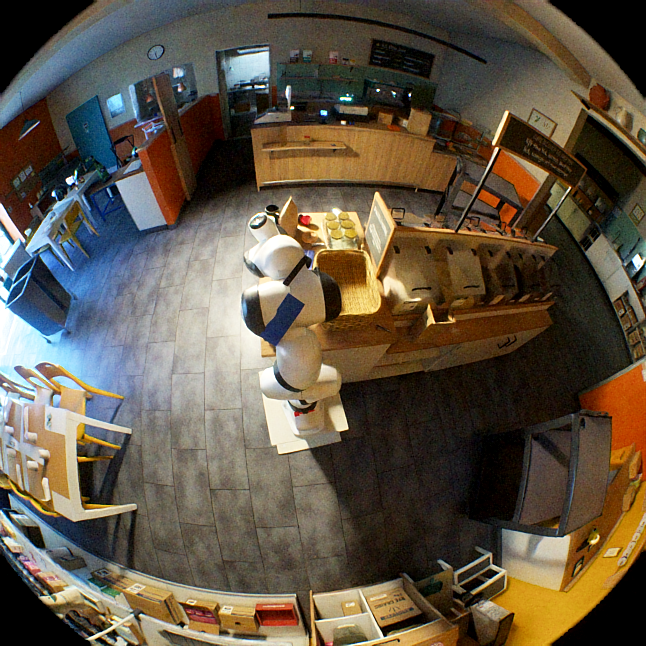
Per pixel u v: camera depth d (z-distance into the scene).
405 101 3.275
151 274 2.203
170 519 1.201
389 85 2.845
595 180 2.422
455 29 1.464
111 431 1.442
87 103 1.706
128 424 1.502
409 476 1.509
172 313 2.006
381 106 3.169
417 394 1.812
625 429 0.891
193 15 1.153
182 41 1.620
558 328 2.241
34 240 1.525
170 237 2.467
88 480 1.168
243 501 1.365
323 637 0.564
